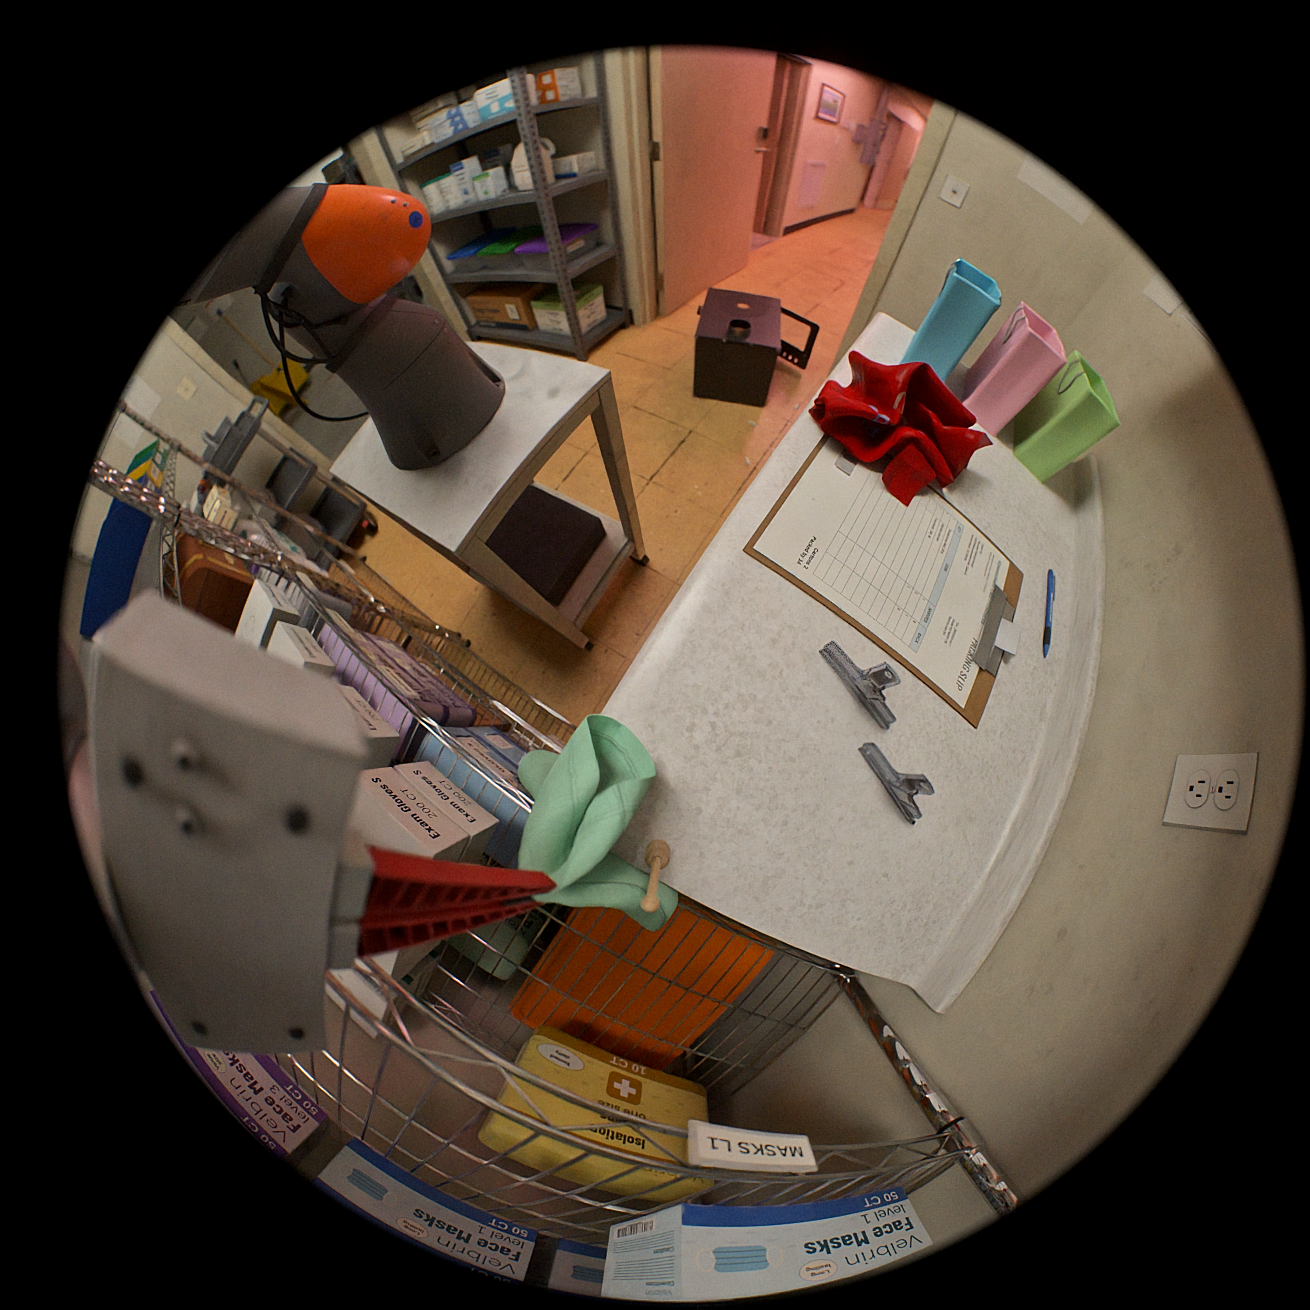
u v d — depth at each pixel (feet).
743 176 2.435
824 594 1.125
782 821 1.062
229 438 1.343
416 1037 0.969
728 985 1.490
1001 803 1.062
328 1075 0.404
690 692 1.102
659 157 1.545
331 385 4.827
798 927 1.022
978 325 0.790
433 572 4.206
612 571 3.497
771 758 1.083
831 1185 0.382
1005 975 0.683
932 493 1.179
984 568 1.149
